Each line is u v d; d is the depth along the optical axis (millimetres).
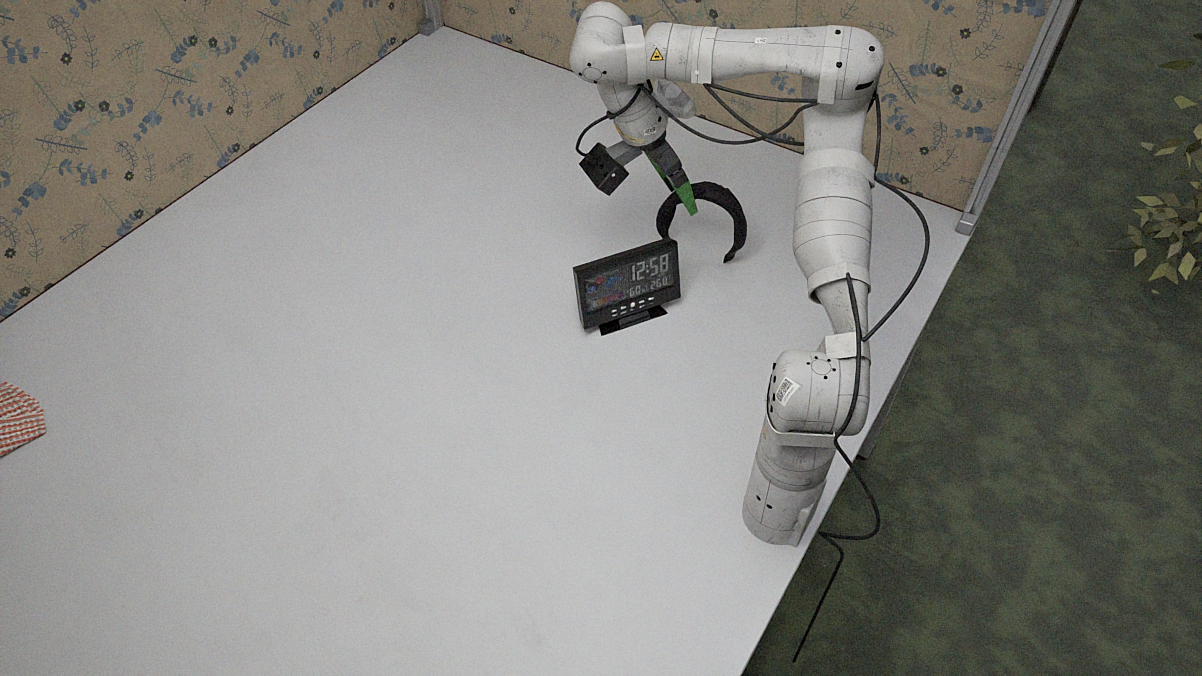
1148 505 2073
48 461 1254
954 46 1403
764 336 1403
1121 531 2028
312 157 1709
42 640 1083
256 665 1062
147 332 1414
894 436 2204
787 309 1441
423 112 1805
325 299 1460
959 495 2092
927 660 1835
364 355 1380
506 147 1728
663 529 1179
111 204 1513
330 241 1552
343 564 1148
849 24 1477
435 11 1981
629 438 1276
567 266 1509
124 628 1092
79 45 1351
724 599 1114
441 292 1469
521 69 1908
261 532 1179
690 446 1266
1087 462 2151
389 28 1919
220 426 1292
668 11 1660
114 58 1408
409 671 1056
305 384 1343
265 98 1705
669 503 1205
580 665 1060
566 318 1430
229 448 1267
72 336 1409
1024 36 1334
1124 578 1953
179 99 1542
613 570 1141
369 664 1062
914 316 1430
